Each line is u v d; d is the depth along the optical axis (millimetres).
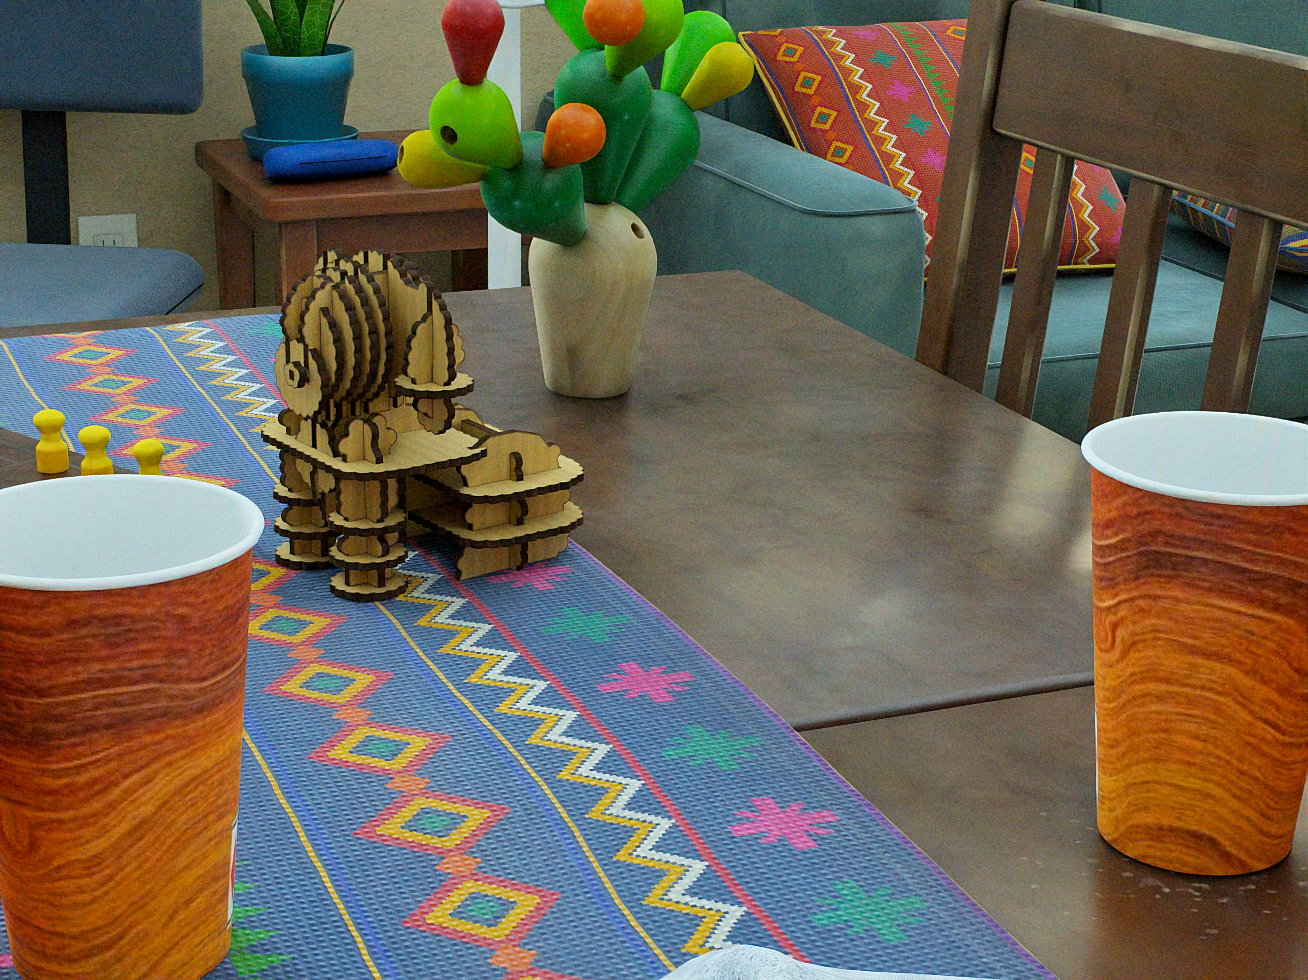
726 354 1189
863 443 1048
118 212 2915
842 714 767
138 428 1047
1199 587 629
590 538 923
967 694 784
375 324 830
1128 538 638
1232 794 651
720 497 973
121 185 2906
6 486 923
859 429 1068
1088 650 820
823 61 2771
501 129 970
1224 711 641
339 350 829
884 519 950
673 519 946
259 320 1226
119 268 2571
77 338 1191
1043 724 760
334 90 2735
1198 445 689
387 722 749
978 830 687
